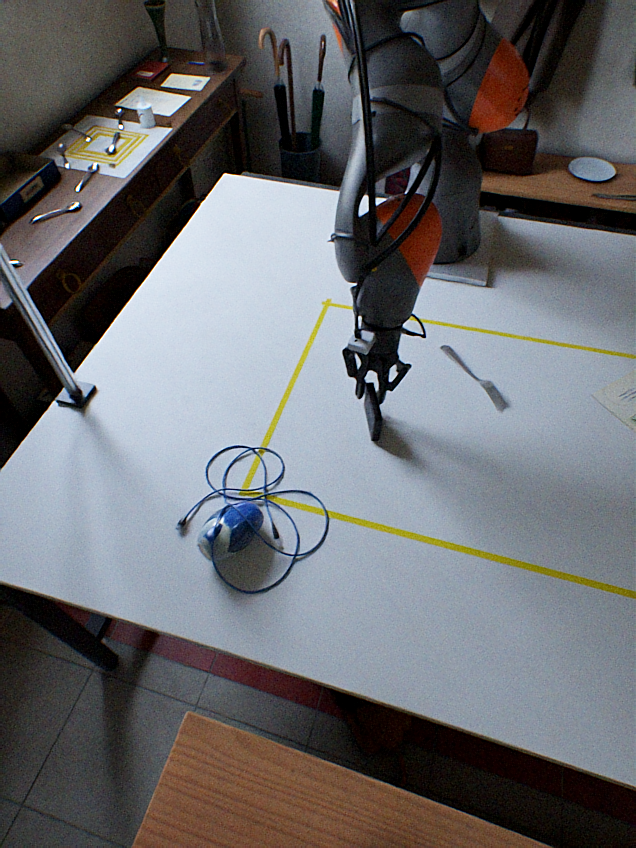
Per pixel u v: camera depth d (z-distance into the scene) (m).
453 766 1.440
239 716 1.511
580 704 0.781
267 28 2.202
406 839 0.700
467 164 1.237
